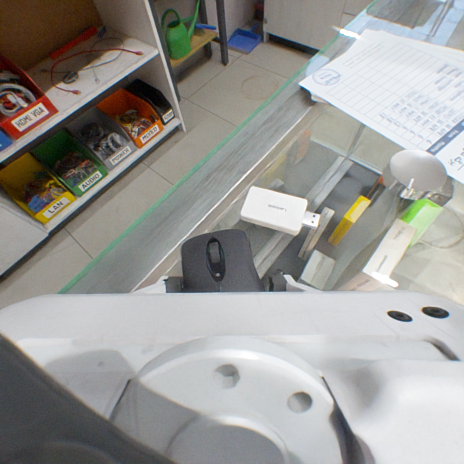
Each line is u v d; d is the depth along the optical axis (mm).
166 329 88
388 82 265
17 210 1138
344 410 55
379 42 298
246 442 57
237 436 56
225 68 1910
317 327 88
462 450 50
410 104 248
